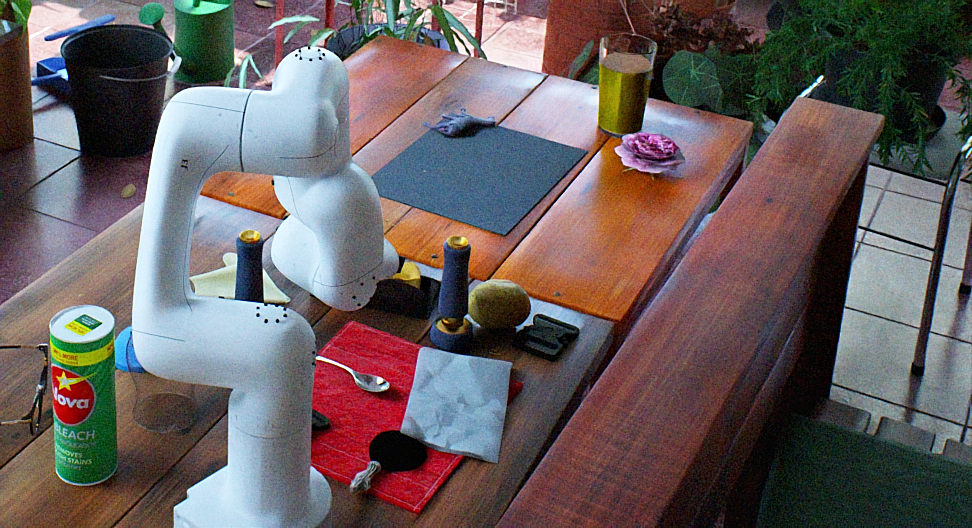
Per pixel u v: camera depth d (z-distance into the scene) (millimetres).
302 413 1414
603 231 2111
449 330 1842
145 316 1403
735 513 2269
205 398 1746
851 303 3336
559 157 2310
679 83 3340
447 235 2091
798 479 2103
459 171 2261
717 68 3262
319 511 1463
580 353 1844
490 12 4878
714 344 1602
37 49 4528
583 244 2077
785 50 3243
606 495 1378
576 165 2292
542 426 1712
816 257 2175
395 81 2562
